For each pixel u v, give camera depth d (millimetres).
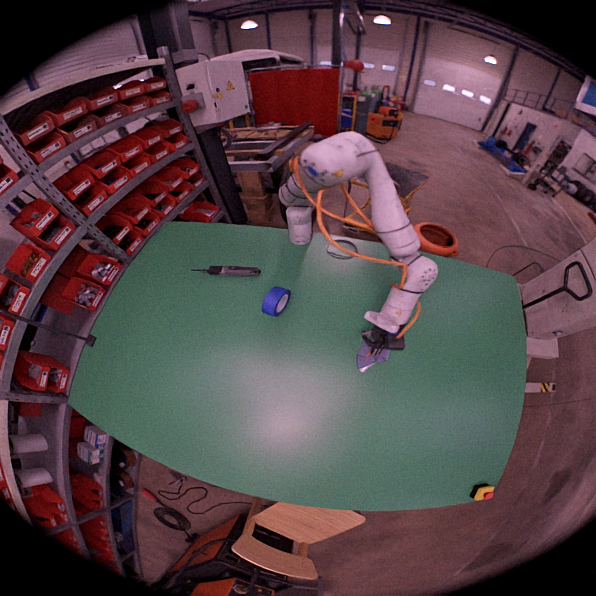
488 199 2541
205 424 569
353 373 660
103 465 640
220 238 949
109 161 598
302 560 286
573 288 612
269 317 758
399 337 463
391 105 3192
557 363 1299
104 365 649
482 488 351
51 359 613
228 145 1220
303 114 2391
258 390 635
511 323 721
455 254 1340
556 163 2049
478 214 2300
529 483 678
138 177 752
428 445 518
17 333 363
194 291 813
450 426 545
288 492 447
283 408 606
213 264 875
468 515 643
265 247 913
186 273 857
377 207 349
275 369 670
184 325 743
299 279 832
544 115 2363
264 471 491
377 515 804
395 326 465
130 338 712
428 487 424
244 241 934
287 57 2017
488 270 855
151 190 1004
